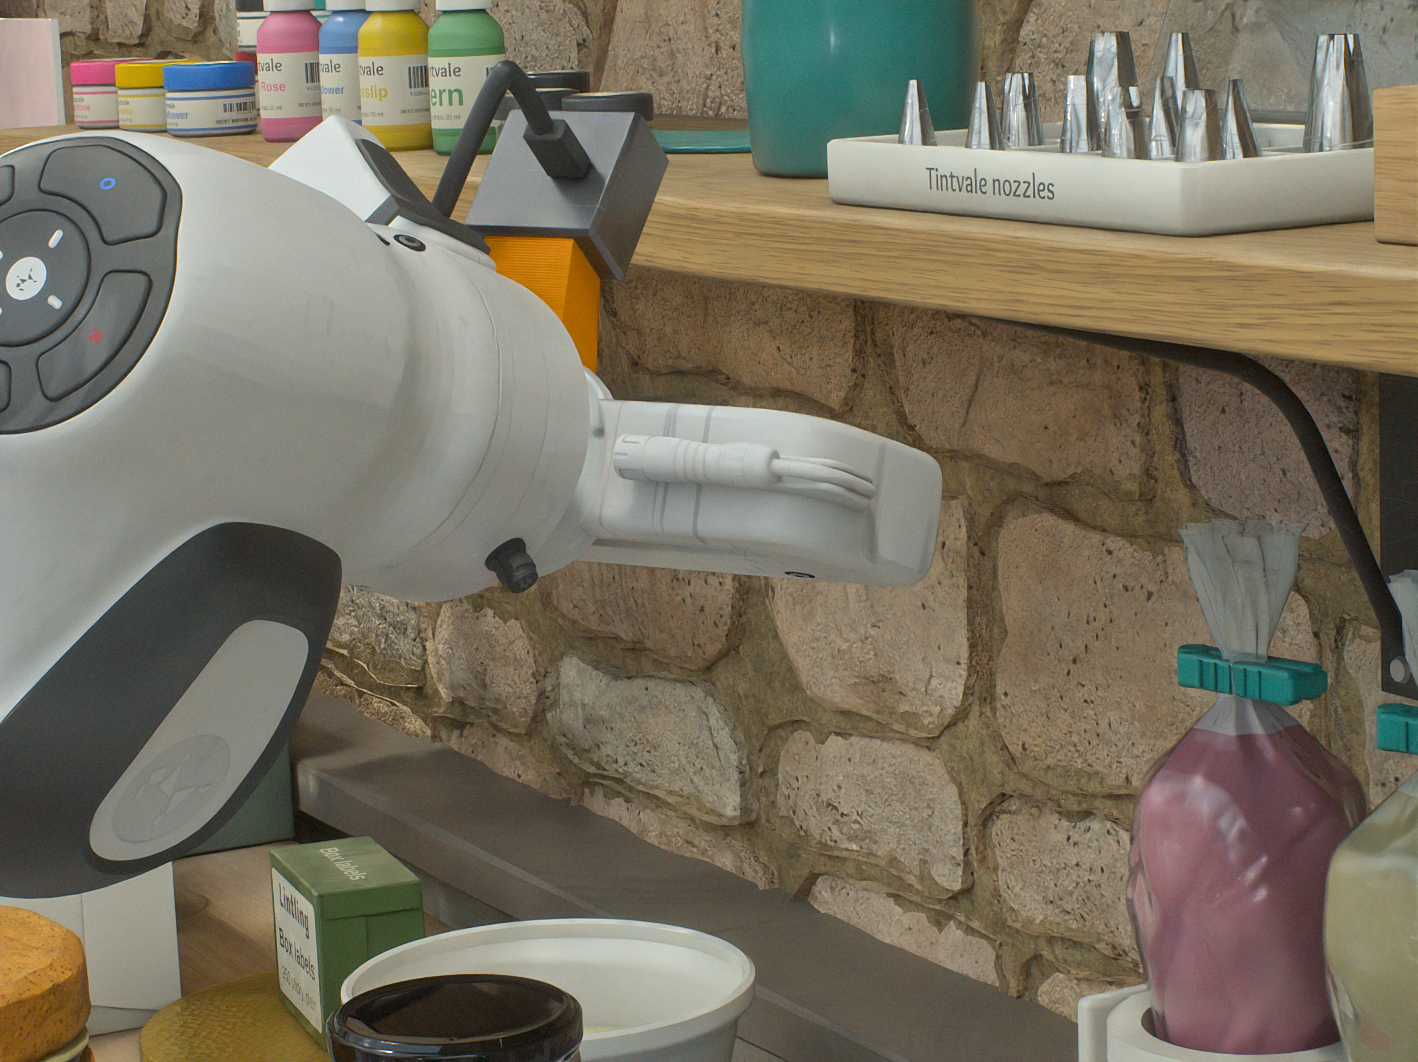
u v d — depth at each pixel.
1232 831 1.045
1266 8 1.287
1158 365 1.376
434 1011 1.153
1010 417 1.466
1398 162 0.894
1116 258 0.942
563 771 1.916
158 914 1.677
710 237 1.141
